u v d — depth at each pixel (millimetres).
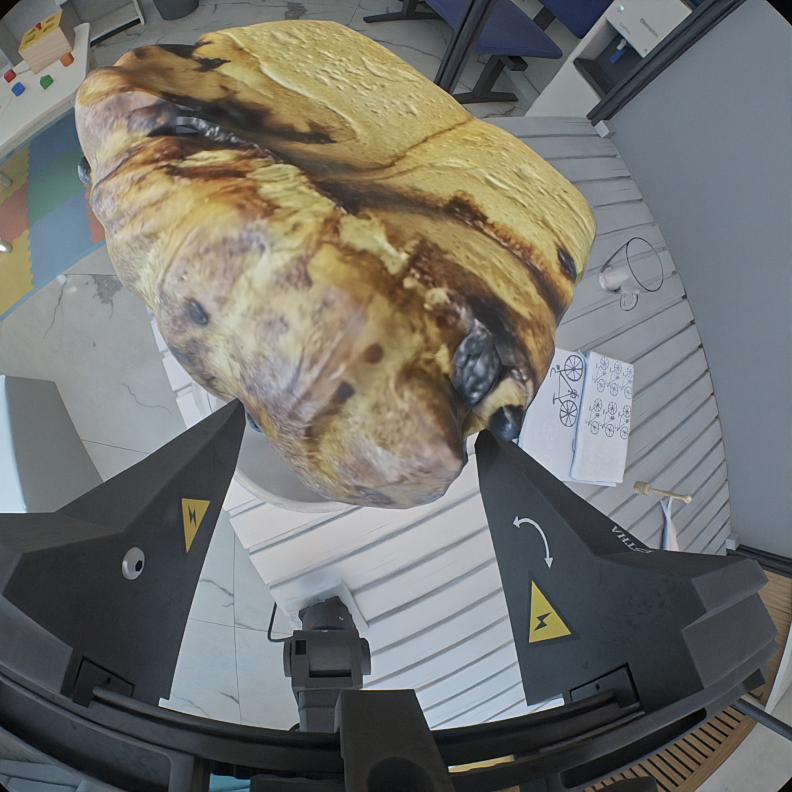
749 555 481
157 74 65
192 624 1011
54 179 901
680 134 366
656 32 444
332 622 329
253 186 64
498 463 94
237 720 1016
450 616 429
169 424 1026
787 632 527
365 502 91
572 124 485
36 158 866
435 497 80
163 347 363
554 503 72
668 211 475
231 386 88
